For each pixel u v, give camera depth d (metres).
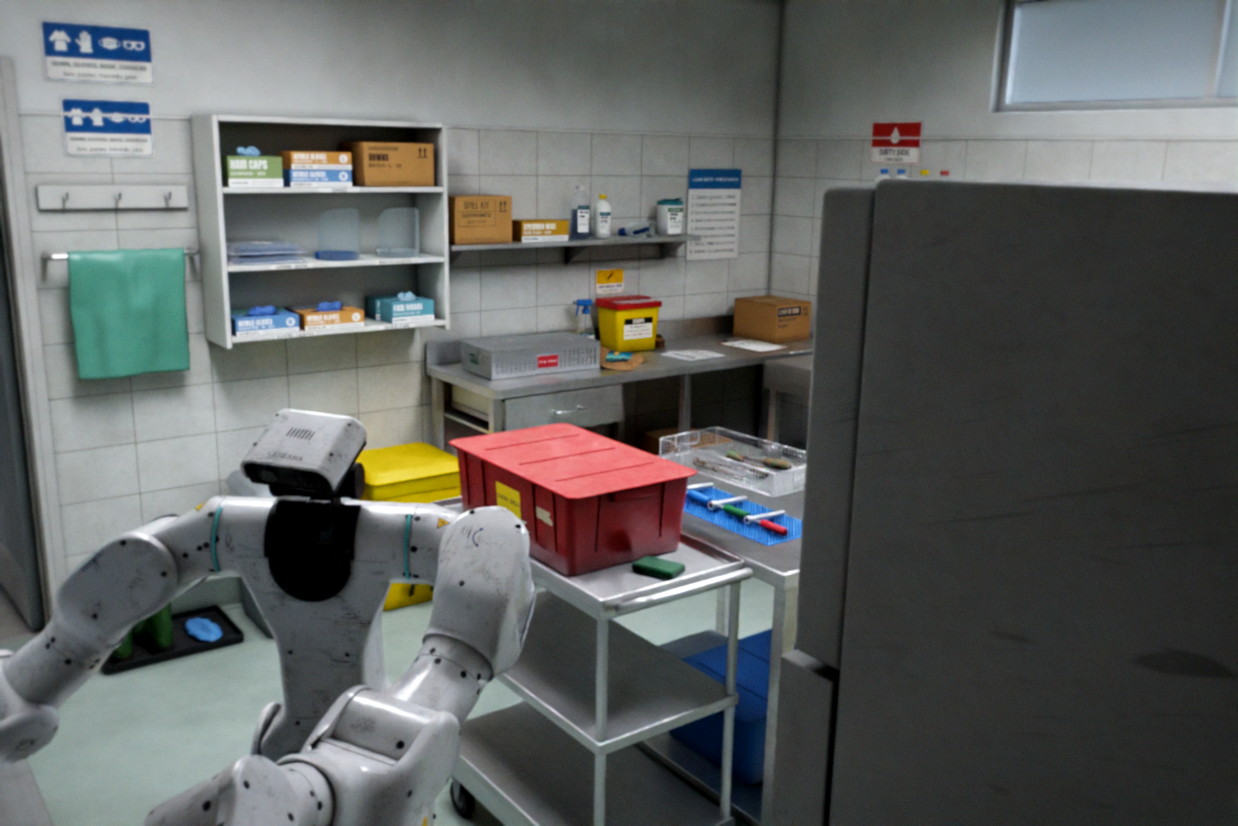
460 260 4.805
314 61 4.251
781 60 5.680
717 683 2.688
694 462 3.322
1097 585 0.449
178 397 4.196
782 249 5.842
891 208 0.509
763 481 3.194
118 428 4.087
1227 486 0.402
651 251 5.431
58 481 3.999
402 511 1.360
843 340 0.547
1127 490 0.433
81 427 4.009
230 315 4.100
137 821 3.053
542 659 2.797
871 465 0.538
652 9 5.147
